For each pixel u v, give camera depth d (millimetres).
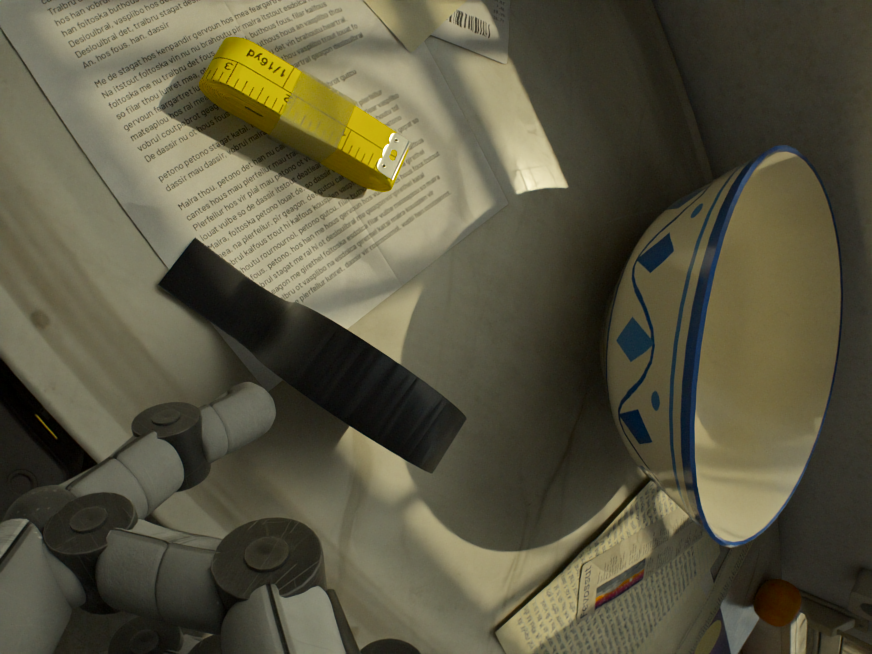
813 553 584
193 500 192
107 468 82
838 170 306
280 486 212
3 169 144
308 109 176
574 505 323
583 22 285
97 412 170
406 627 258
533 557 307
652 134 331
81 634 877
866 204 302
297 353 148
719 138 373
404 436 148
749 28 296
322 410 220
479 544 280
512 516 292
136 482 85
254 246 196
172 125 174
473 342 262
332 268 215
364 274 224
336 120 182
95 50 155
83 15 150
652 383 219
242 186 191
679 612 441
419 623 263
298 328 154
